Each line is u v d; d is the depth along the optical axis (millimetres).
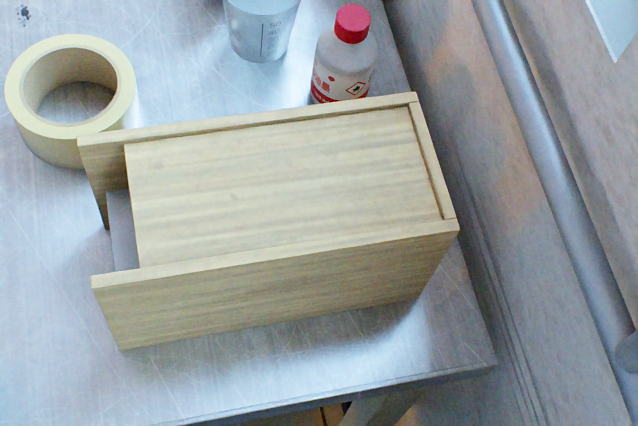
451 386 814
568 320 543
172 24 744
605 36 452
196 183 527
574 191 470
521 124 498
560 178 473
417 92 781
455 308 640
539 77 532
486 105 624
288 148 545
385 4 840
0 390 582
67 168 668
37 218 646
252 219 519
